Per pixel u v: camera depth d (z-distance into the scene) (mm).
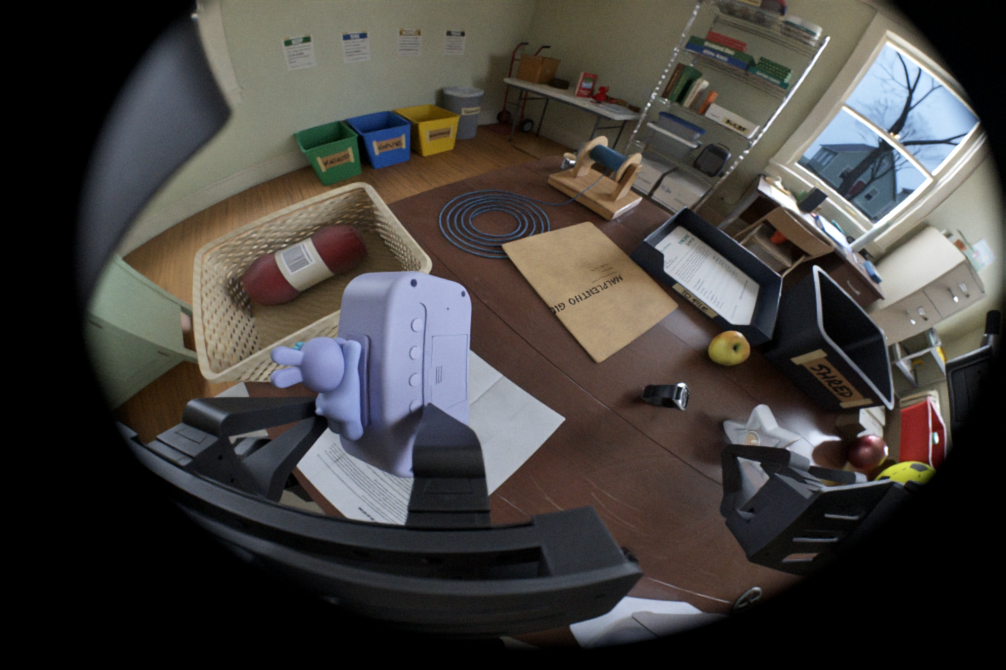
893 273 862
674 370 355
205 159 917
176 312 556
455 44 1653
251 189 1335
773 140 1316
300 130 1390
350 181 1589
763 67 862
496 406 278
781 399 334
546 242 481
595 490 218
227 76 667
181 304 610
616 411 299
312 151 1224
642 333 388
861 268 923
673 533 171
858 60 552
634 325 396
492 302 382
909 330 689
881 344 308
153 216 736
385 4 993
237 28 474
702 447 268
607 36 1559
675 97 1314
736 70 1022
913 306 655
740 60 895
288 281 262
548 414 282
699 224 595
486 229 484
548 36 1856
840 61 650
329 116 1486
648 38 1386
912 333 673
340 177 1547
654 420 295
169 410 349
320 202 1392
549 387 310
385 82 1583
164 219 829
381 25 1132
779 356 363
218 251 220
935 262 546
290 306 290
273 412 55
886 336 829
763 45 926
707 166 1474
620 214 591
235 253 245
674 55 1090
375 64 1391
